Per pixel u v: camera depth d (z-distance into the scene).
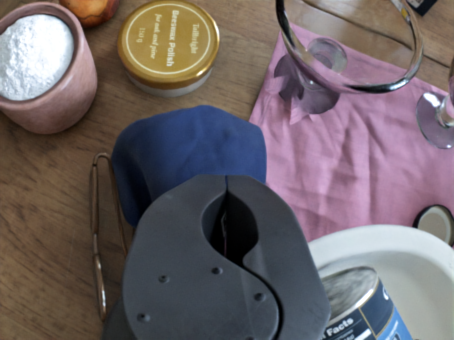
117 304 0.084
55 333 0.177
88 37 0.303
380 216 0.271
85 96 0.249
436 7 0.425
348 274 0.210
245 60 0.323
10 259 0.195
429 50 0.380
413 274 0.233
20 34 0.203
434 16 0.414
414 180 0.293
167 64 0.267
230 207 0.149
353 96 0.325
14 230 0.207
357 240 0.214
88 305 0.195
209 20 0.295
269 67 0.323
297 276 0.091
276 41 0.340
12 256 0.197
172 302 0.077
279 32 0.346
